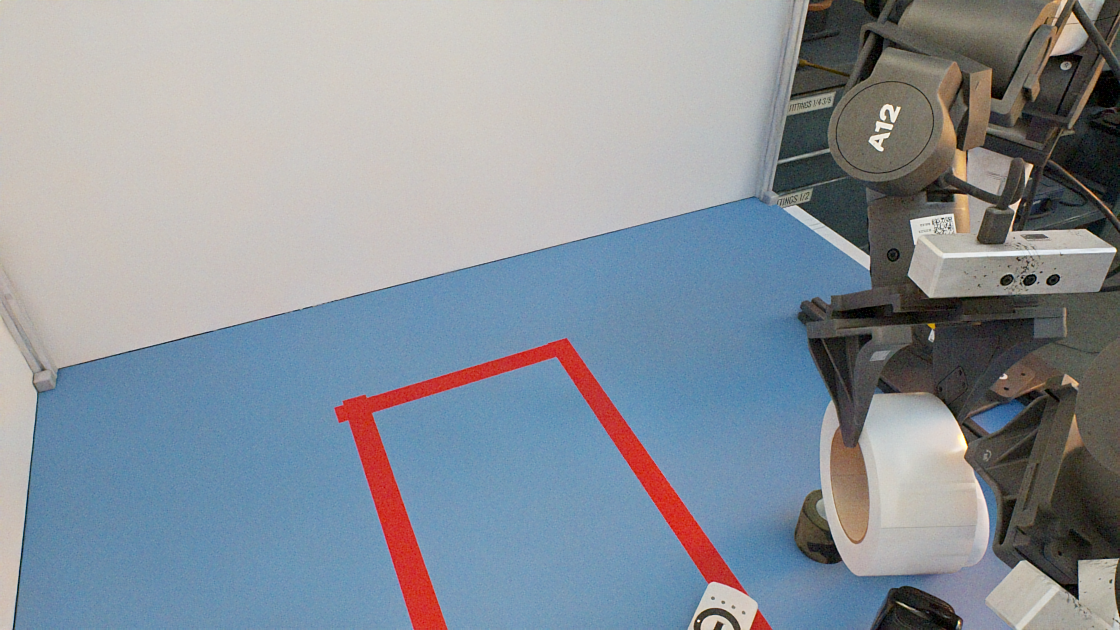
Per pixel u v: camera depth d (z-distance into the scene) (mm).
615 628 688
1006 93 437
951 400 502
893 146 400
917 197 452
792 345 1004
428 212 1063
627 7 1018
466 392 930
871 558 490
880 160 403
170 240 931
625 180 1181
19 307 883
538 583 724
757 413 904
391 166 1000
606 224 1215
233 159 909
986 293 386
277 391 931
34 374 927
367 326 1032
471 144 1032
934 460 475
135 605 705
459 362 974
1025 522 347
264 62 863
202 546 755
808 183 1810
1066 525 342
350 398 921
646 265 1152
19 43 759
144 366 966
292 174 950
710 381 948
